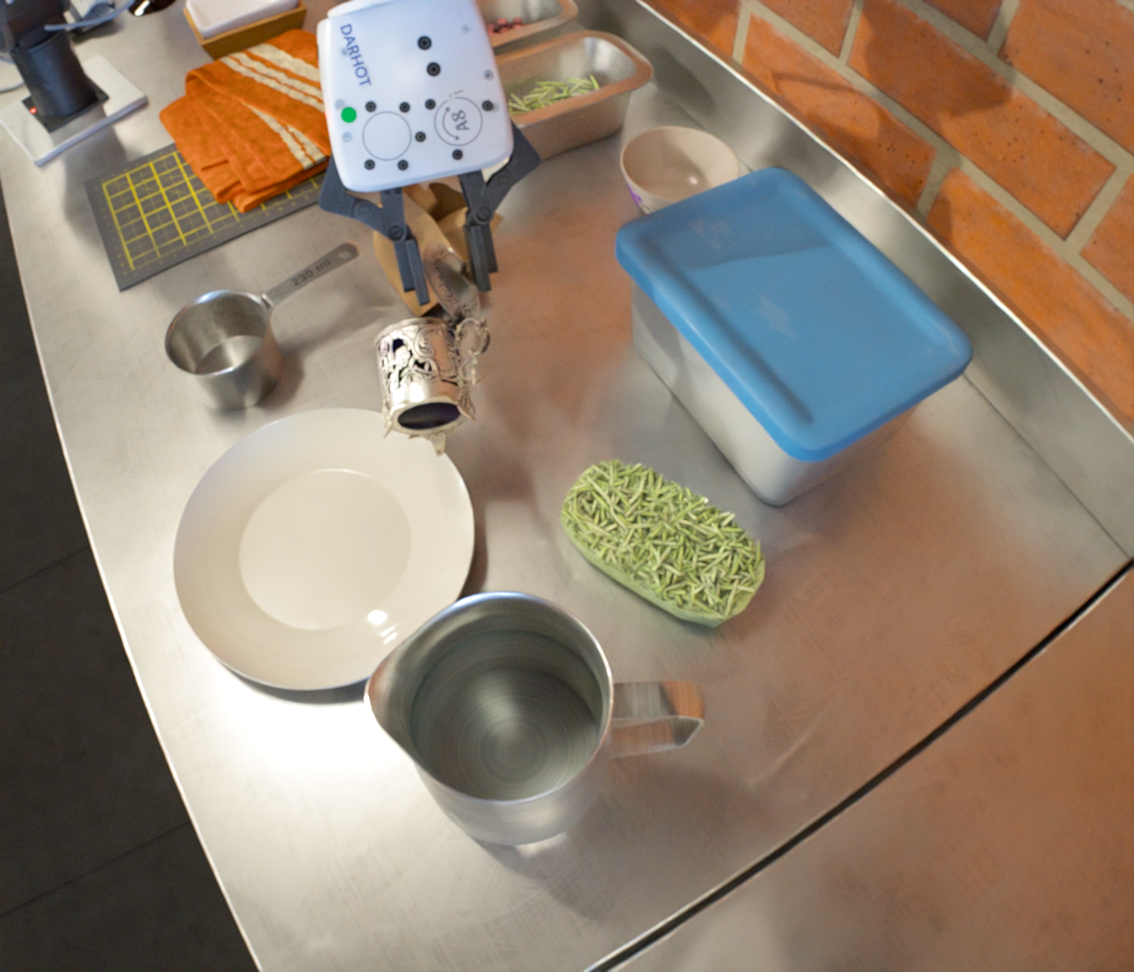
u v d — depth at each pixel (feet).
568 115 2.261
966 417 1.924
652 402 1.947
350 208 1.499
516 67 2.330
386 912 1.400
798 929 1.374
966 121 1.640
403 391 1.551
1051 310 1.681
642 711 1.151
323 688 1.546
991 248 1.755
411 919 1.394
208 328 1.985
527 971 1.349
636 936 1.378
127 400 1.968
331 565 1.721
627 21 2.509
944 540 1.761
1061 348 1.702
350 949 1.365
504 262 2.174
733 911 1.395
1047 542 1.753
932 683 1.600
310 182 2.341
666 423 1.918
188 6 2.648
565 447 1.887
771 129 2.188
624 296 2.111
